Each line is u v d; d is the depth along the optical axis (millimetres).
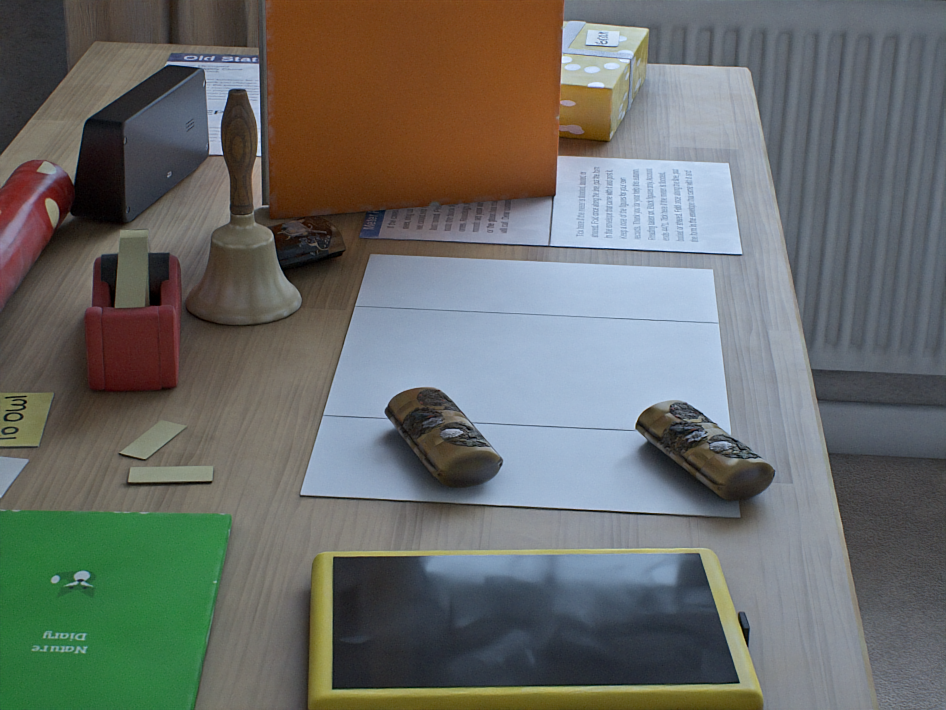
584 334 1431
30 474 1230
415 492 1218
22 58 2738
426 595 1080
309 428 1293
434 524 1186
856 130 2663
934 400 2861
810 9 2587
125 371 1327
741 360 1401
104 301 1379
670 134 1835
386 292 1491
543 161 1666
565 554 1122
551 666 1021
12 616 1072
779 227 1635
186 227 1603
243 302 1436
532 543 1168
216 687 1031
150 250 1423
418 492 1218
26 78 2750
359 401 1327
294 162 1605
